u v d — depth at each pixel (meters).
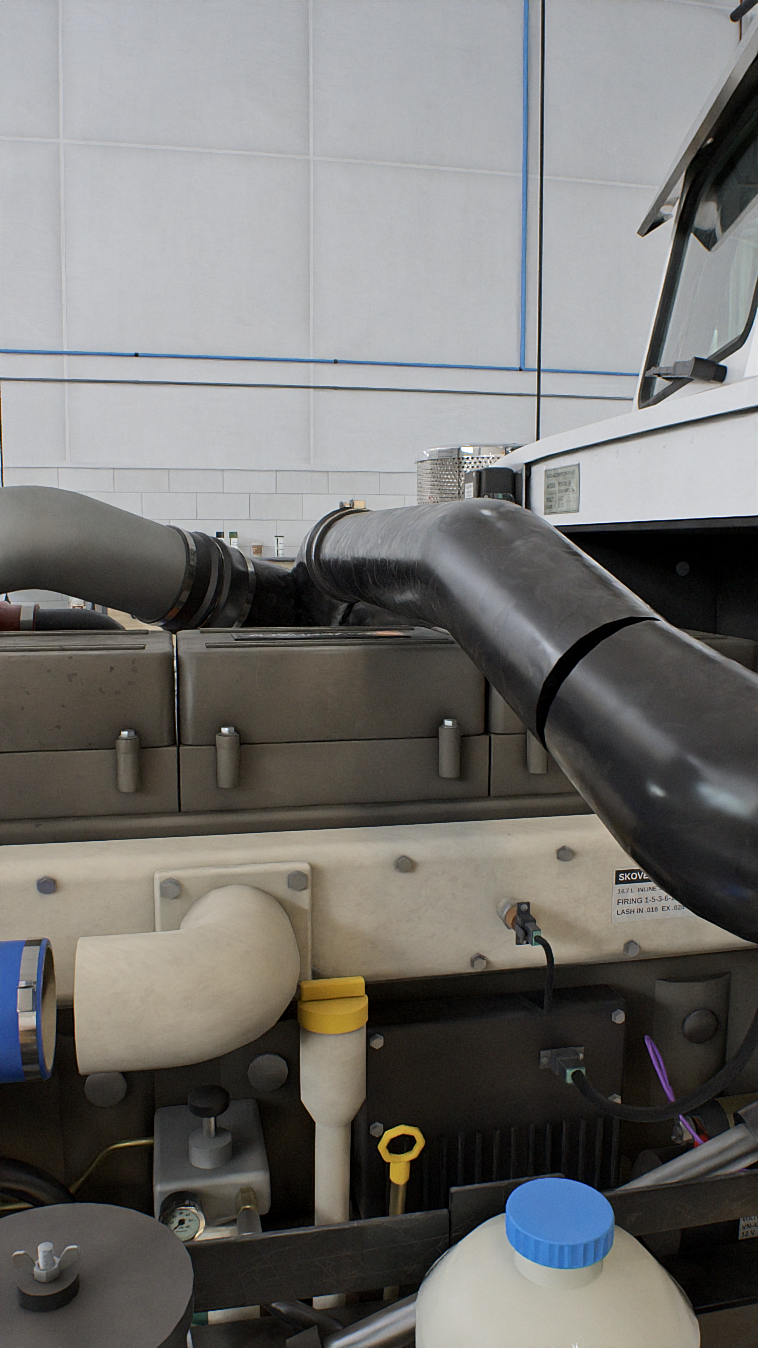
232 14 7.415
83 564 1.461
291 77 7.559
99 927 0.968
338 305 7.839
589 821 1.106
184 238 7.545
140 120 7.378
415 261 7.919
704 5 8.145
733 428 1.143
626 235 8.244
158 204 7.477
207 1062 1.107
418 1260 0.664
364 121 7.709
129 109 7.352
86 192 7.363
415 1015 1.085
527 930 0.983
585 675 0.672
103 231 7.421
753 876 0.578
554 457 1.676
